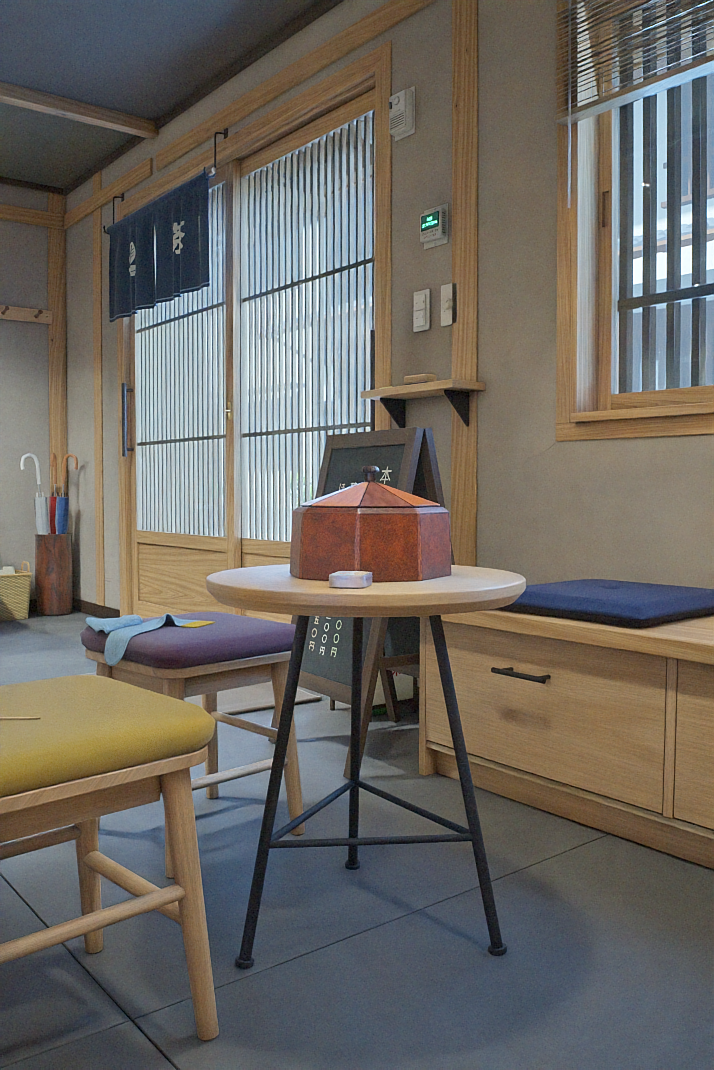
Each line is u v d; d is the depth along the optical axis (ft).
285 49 10.576
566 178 7.396
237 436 11.976
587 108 7.015
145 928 4.495
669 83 6.535
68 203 16.136
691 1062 3.395
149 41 10.767
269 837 4.177
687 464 6.645
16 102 12.001
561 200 7.446
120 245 13.767
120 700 3.617
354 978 4.036
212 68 11.506
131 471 14.502
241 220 11.869
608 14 6.831
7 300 15.684
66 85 11.940
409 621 7.953
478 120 8.175
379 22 9.137
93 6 9.932
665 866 5.235
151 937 4.403
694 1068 3.357
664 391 7.072
